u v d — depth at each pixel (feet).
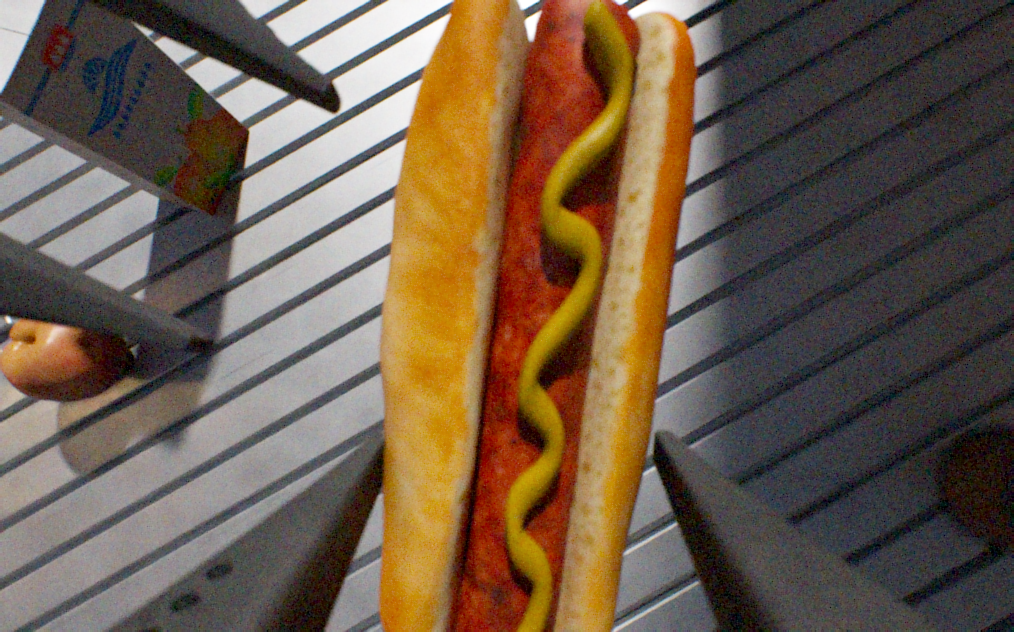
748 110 1.493
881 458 1.333
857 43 1.496
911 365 1.360
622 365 0.339
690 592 1.324
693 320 1.421
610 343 0.345
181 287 1.555
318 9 1.653
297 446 1.458
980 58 1.461
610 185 0.330
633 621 1.325
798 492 1.338
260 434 1.512
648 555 1.345
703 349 1.408
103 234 1.600
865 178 1.439
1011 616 1.294
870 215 1.423
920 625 0.208
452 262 0.319
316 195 1.562
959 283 1.417
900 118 1.455
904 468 1.326
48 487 1.499
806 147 1.465
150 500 1.510
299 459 1.452
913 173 1.430
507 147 0.334
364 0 1.645
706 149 1.487
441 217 0.319
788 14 1.527
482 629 0.347
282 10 1.682
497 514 0.344
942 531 1.298
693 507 0.312
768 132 1.479
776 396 1.380
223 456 1.511
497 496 0.344
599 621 0.358
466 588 0.362
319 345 1.536
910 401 1.347
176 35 0.355
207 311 1.537
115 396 1.522
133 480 1.482
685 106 0.338
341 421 1.458
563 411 0.341
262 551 0.268
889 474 1.326
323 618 0.279
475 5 0.305
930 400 1.344
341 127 1.588
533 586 0.332
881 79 1.516
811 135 1.468
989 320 1.360
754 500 0.302
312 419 1.466
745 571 0.245
